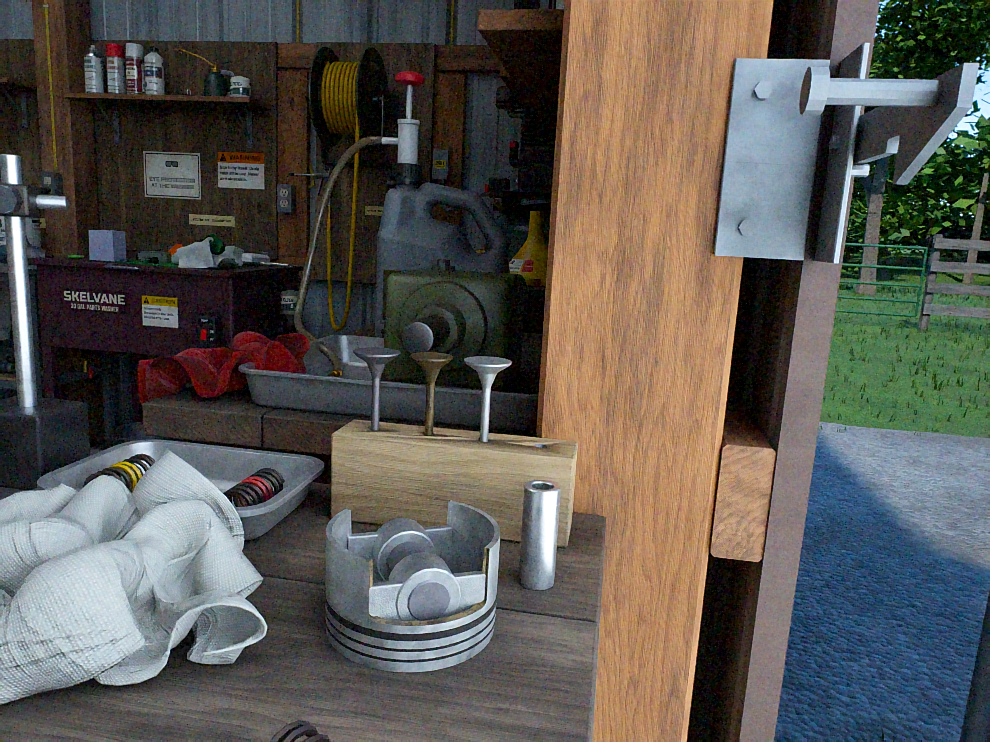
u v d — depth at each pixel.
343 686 0.335
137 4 2.898
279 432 0.790
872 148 0.423
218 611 0.364
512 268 1.779
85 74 2.833
